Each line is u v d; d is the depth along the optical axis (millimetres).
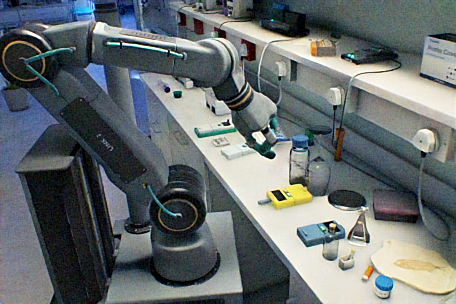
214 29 1997
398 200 1237
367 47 1338
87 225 812
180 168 888
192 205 826
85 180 820
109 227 964
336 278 1022
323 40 1394
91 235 835
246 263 2091
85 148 780
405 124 993
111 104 792
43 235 776
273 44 1438
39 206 747
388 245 1103
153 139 2887
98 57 707
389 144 1430
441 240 1091
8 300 2213
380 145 1462
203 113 2063
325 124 1740
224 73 724
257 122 795
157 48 705
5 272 2409
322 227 1161
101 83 5737
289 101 1990
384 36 1348
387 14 1317
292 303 1175
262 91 2250
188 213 831
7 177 3436
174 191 812
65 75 717
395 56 1182
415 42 1235
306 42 1409
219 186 1836
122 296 874
